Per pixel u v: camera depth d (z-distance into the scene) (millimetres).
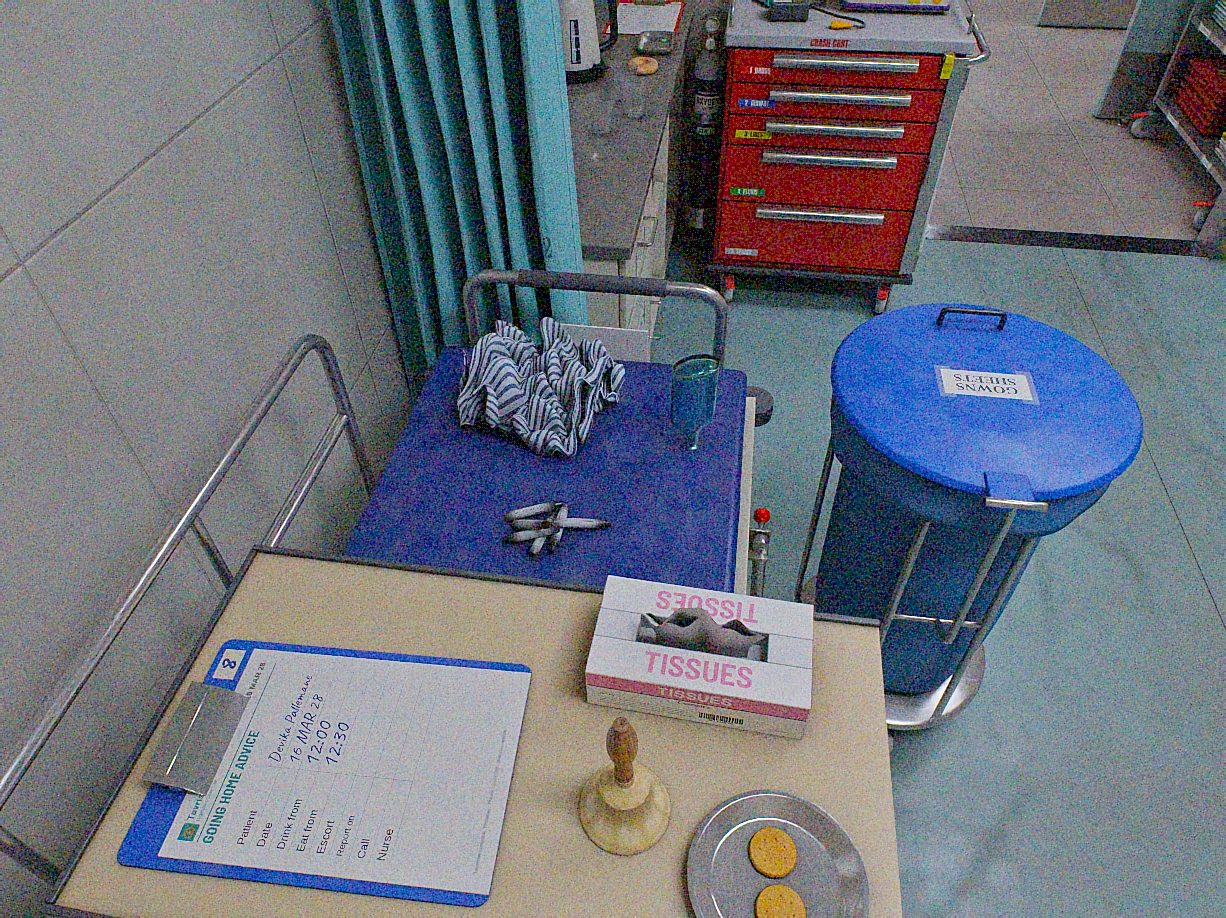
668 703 789
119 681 1033
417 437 1364
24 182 825
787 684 764
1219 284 3015
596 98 2228
